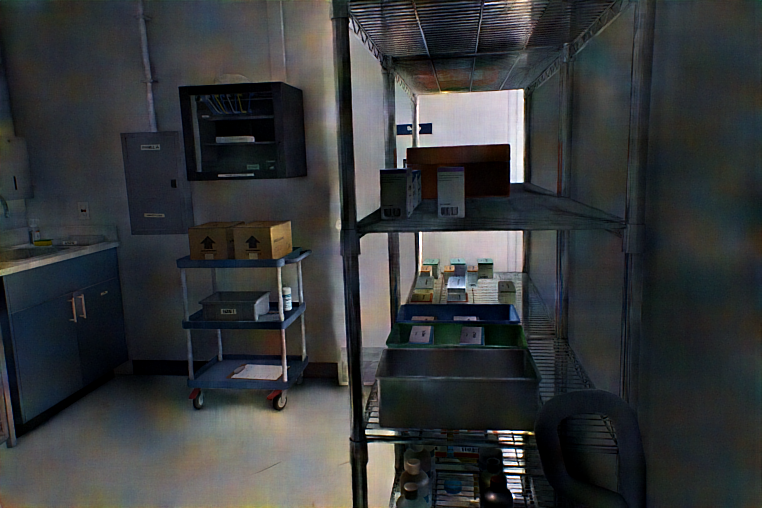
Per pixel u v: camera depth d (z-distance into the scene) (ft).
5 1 11.626
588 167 3.911
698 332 2.137
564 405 2.295
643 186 2.583
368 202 10.797
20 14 11.626
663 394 2.516
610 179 3.343
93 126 11.799
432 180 4.752
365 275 11.038
